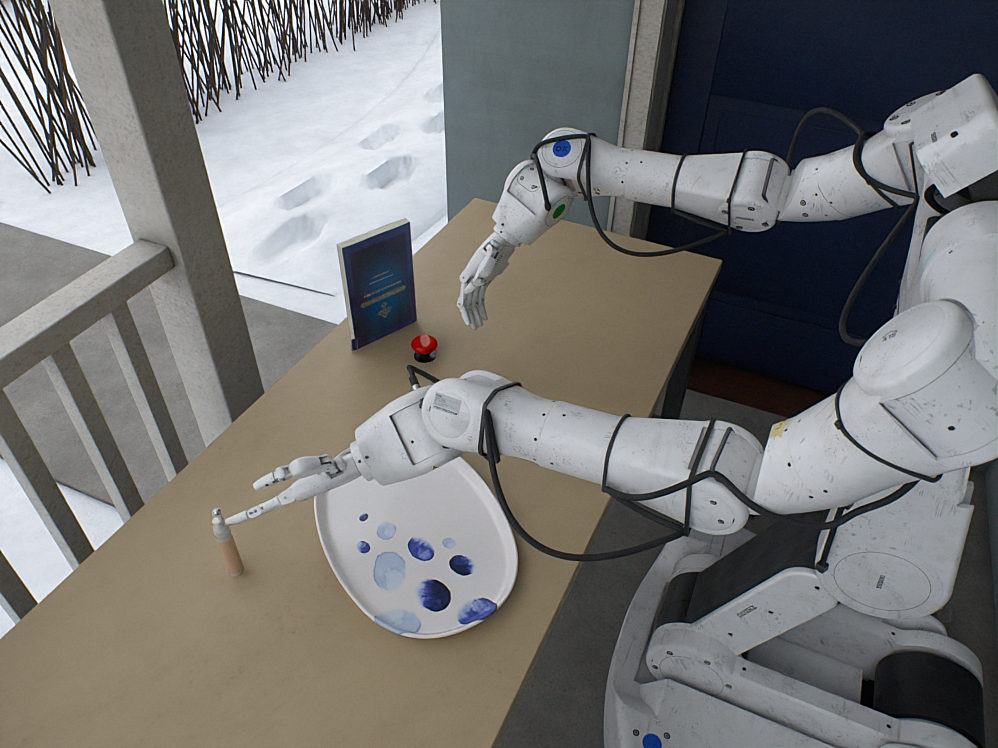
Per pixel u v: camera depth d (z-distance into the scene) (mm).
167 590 976
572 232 1687
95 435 1170
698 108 1971
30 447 1065
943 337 547
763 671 1185
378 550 1021
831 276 2104
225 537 942
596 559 772
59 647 914
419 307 1459
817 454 658
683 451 774
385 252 1283
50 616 945
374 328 1359
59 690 874
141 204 1149
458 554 1019
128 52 996
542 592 985
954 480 811
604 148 1174
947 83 1712
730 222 1138
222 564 1008
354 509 1073
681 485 737
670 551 1464
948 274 612
